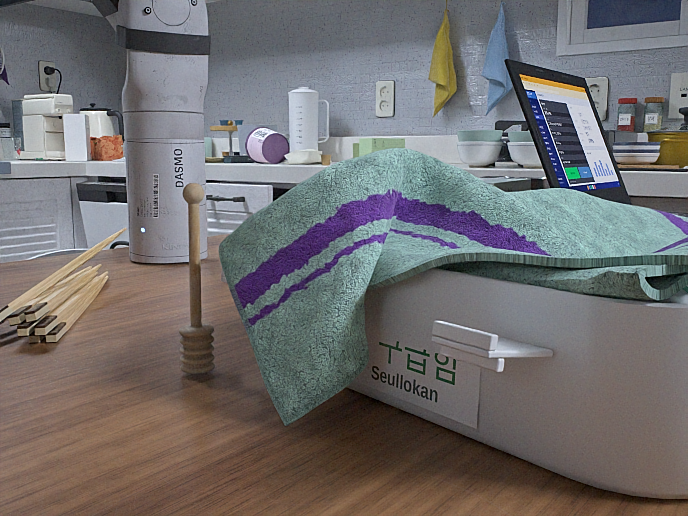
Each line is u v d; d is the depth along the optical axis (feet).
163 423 1.111
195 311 1.334
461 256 0.979
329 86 8.451
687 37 6.134
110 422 1.114
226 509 0.845
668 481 0.845
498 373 0.973
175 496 0.876
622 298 0.838
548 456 0.927
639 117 6.457
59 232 8.137
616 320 0.826
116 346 1.546
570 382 0.883
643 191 4.683
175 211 2.618
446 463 0.970
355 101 8.259
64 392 1.252
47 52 9.808
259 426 1.099
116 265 2.634
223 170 6.949
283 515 0.831
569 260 0.881
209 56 9.555
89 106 10.424
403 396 1.123
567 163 3.706
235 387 1.280
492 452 1.006
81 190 7.988
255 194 6.340
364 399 1.219
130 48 2.489
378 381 1.168
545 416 0.921
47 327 1.550
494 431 0.995
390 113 8.001
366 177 1.174
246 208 6.427
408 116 7.870
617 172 4.332
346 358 1.071
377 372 1.169
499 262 1.000
